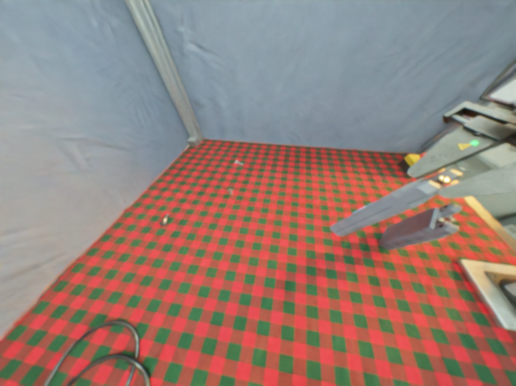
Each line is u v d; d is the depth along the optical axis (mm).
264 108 582
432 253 368
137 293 318
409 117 529
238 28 402
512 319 275
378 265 351
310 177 557
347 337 270
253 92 537
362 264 353
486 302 296
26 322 288
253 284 327
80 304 306
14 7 231
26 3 240
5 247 263
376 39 384
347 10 352
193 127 658
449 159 174
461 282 326
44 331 279
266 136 693
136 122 448
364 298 308
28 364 251
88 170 357
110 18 346
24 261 288
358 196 493
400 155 647
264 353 258
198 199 490
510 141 152
